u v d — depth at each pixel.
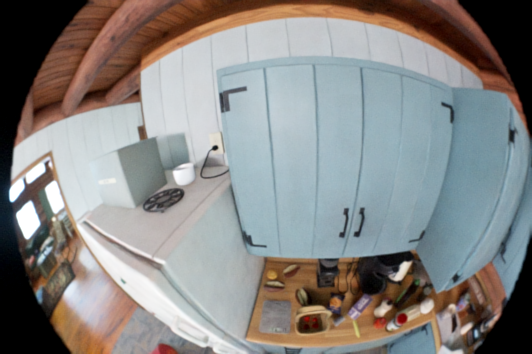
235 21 0.523
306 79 0.366
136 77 0.797
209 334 0.356
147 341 0.839
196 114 0.780
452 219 0.336
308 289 0.890
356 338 0.516
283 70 0.364
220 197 0.524
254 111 0.428
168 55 0.623
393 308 0.602
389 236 0.533
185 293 0.318
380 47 0.464
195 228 0.382
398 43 0.415
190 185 0.625
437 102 0.285
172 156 0.922
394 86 0.316
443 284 0.293
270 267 1.092
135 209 0.462
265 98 0.407
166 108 0.783
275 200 0.546
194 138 0.845
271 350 0.863
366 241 0.560
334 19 0.446
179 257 0.309
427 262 0.444
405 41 0.392
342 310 0.706
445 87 0.257
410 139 0.370
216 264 0.470
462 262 0.230
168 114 0.799
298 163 0.475
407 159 0.398
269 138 0.457
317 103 0.392
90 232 0.313
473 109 0.172
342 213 0.523
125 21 0.169
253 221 0.600
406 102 0.326
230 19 0.517
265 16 0.497
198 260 0.379
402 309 0.567
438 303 0.451
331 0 0.387
